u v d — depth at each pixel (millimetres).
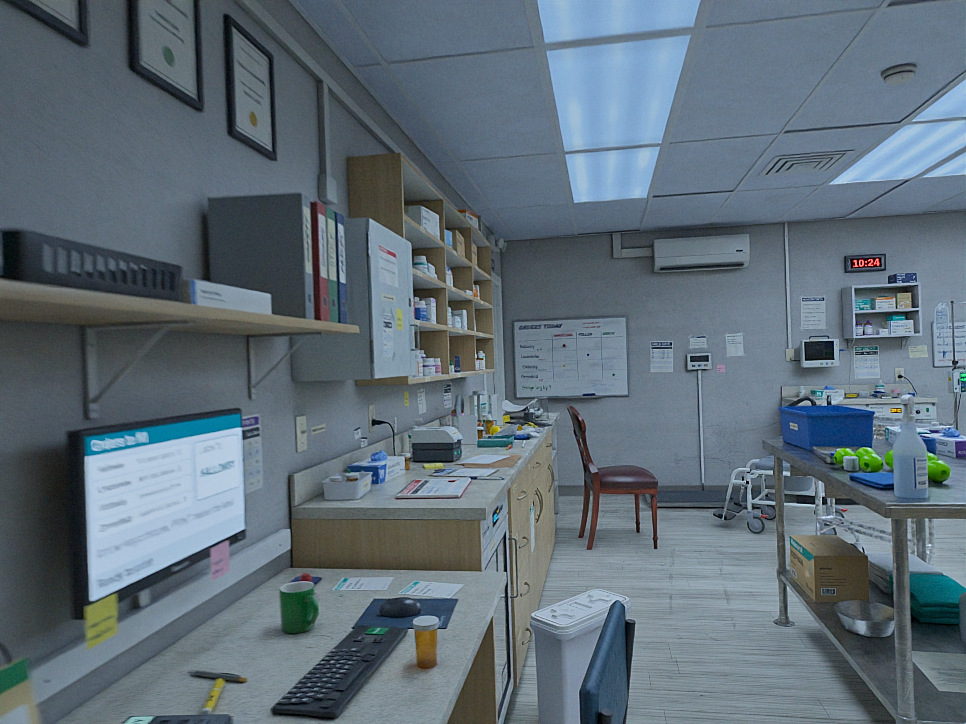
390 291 2265
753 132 3701
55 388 1215
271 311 1654
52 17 1217
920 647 2440
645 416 6504
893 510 1930
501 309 6581
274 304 1653
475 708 1921
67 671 1184
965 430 6035
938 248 6062
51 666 1150
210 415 1510
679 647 3103
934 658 2351
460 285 4054
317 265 1738
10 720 875
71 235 1263
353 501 2131
